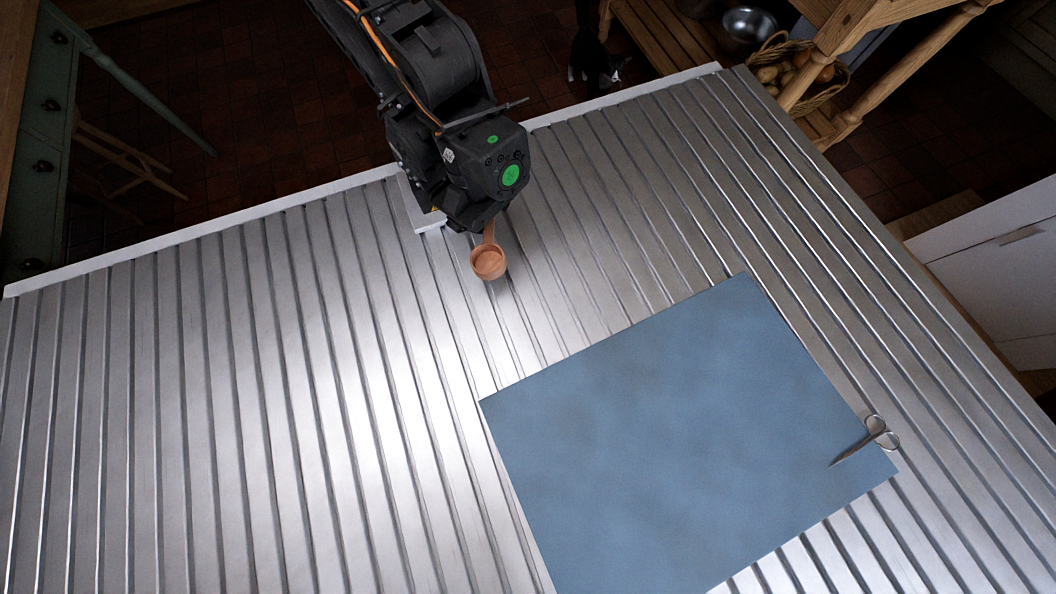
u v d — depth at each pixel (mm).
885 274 572
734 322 547
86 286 601
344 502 476
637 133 689
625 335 544
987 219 1213
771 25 1513
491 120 342
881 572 436
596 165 659
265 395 527
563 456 487
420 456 493
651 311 562
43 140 947
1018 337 1249
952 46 1885
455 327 569
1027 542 449
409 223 625
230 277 596
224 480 488
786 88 1068
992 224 1206
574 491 472
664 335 543
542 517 463
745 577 437
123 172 1713
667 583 435
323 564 452
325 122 1795
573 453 488
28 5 1004
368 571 448
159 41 2040
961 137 1675
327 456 507
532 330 562
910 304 553
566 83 1851
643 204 628
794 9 1625
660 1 1723
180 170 1709
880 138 1683
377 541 459
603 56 1567
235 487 485
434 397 521
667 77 737
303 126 1789
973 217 1244
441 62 300
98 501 483
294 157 1721
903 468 475
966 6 1018
